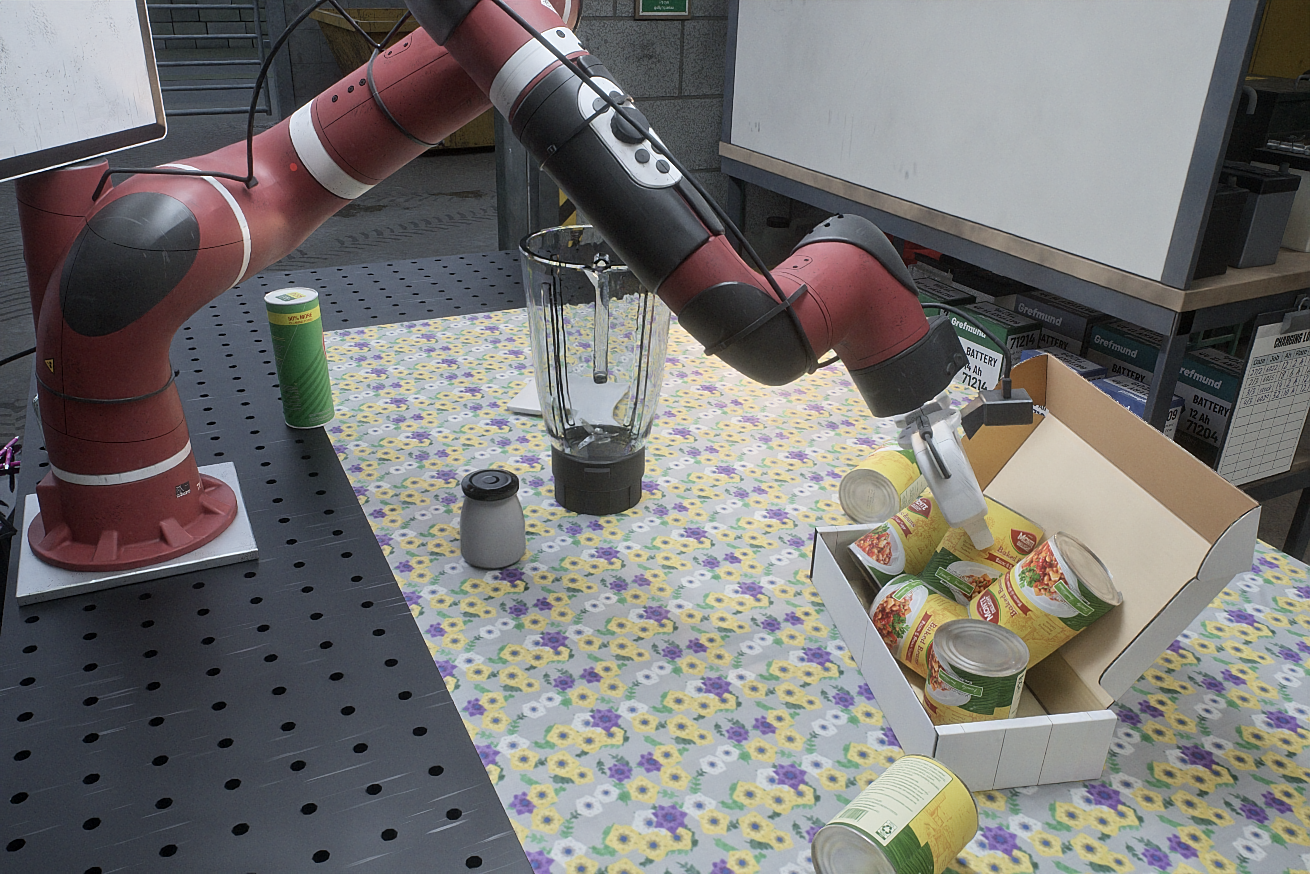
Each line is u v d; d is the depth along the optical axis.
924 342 0.924
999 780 0.844
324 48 7.495
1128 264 1.587
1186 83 1.452
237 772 0.842
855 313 0.883
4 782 0.824
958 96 1.826
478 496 1.078
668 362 1.683
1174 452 0.860
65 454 1.054
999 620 0.891
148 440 1.072
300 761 0.856
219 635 1.003
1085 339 2.097
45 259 0.990
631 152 0.824
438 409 1.490
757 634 1.030
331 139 1.076
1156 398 1.588
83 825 0.789
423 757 0.863
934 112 1.883
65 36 0.944
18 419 3.084
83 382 1.003
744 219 3.471
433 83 1.044
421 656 0.983
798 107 2.229
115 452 1.056
